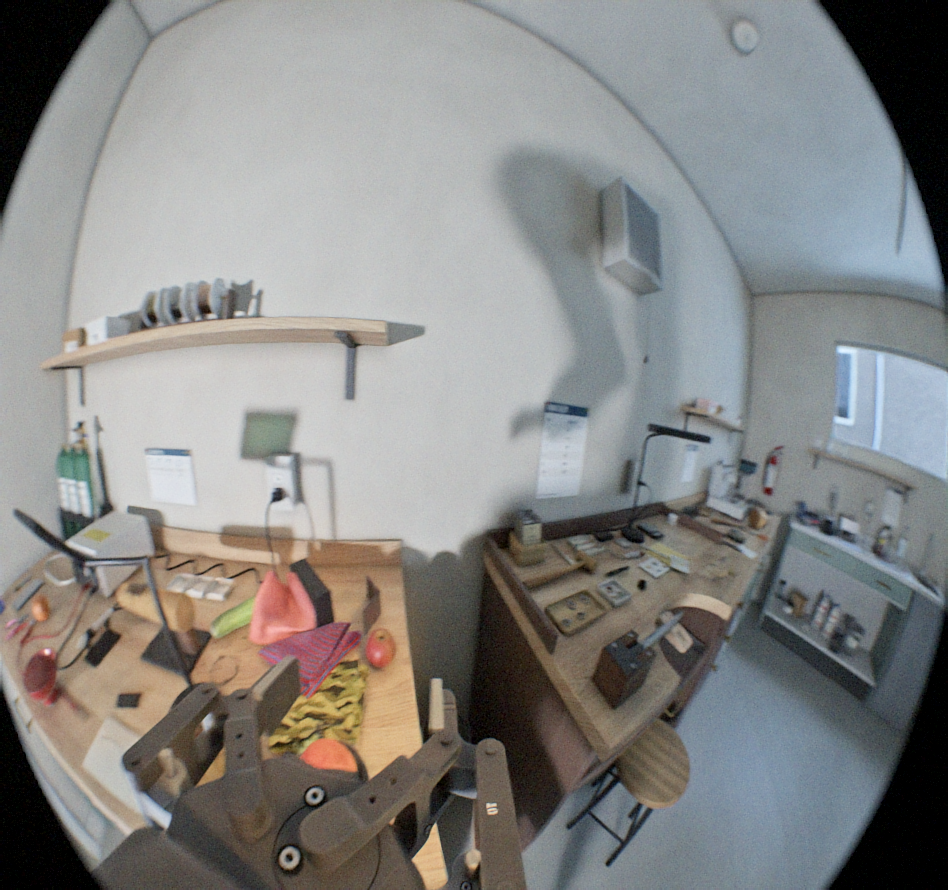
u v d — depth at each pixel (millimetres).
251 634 363
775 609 1076
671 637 494
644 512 1090
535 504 853
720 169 700
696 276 1034
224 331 350
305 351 553
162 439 424
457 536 776
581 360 820
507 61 530
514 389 755
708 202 966
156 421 409
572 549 835
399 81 463
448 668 867
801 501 1036
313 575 493
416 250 596
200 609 360
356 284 565
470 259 645
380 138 497
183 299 324
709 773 519
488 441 755
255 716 63
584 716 323
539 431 808
